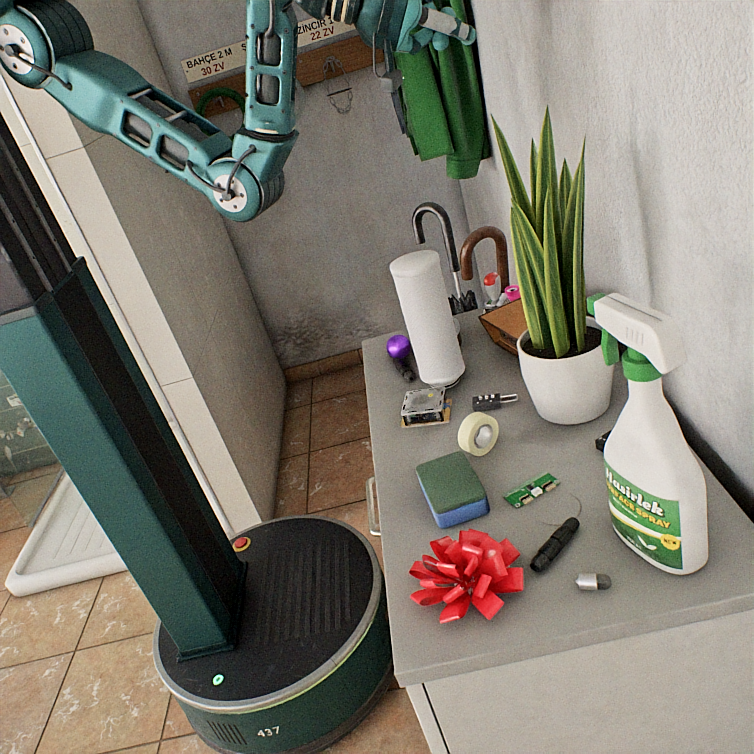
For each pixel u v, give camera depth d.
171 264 1.816
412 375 1.088
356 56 2.264
